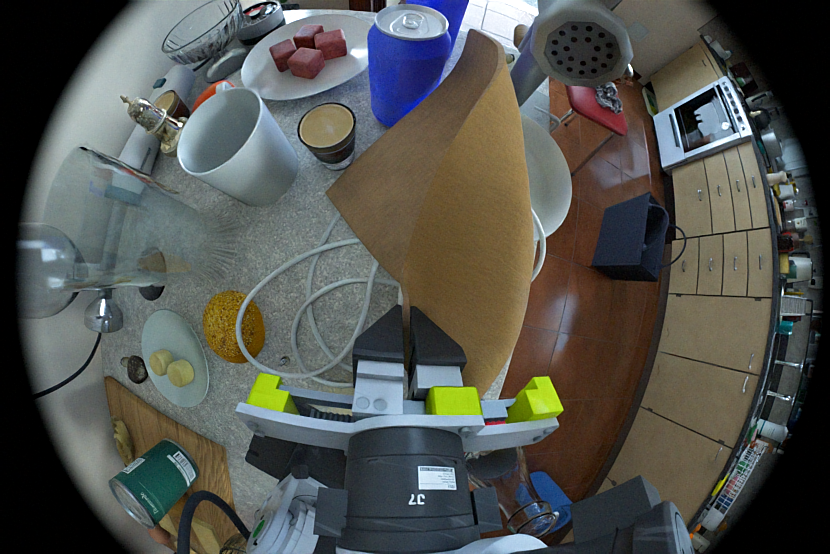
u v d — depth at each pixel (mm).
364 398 102
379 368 113
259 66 205
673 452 732
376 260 226
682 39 636
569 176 213
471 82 153
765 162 452
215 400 209
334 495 67
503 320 147
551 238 1129
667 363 1025
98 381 162
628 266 935
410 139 186
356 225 215
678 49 746
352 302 231
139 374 174
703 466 504
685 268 1030
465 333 159
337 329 229
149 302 197
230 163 133
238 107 152
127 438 157
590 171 1175
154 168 195
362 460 77
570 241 1145
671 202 1219
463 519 60
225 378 212
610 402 1197
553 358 1129
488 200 133
